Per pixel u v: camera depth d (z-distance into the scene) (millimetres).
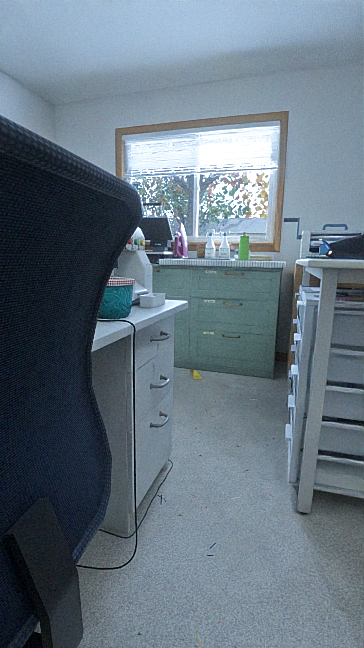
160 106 3017
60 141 3383
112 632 800
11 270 304
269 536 1107
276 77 2691
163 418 1312
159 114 3033
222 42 2311
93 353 1024
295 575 963
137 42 2330
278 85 2697
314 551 1047
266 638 792
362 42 2239
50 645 362
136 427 1065
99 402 1048
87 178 287
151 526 1143
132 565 990
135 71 2714
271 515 1202
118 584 928
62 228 332
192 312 2683
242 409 2069
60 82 2897
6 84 2764
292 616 845
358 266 957
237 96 2807
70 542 445
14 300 329
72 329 481
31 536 362
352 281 1033
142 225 2928
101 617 835
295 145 2738
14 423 384
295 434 1239
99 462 558
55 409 470
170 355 1335
